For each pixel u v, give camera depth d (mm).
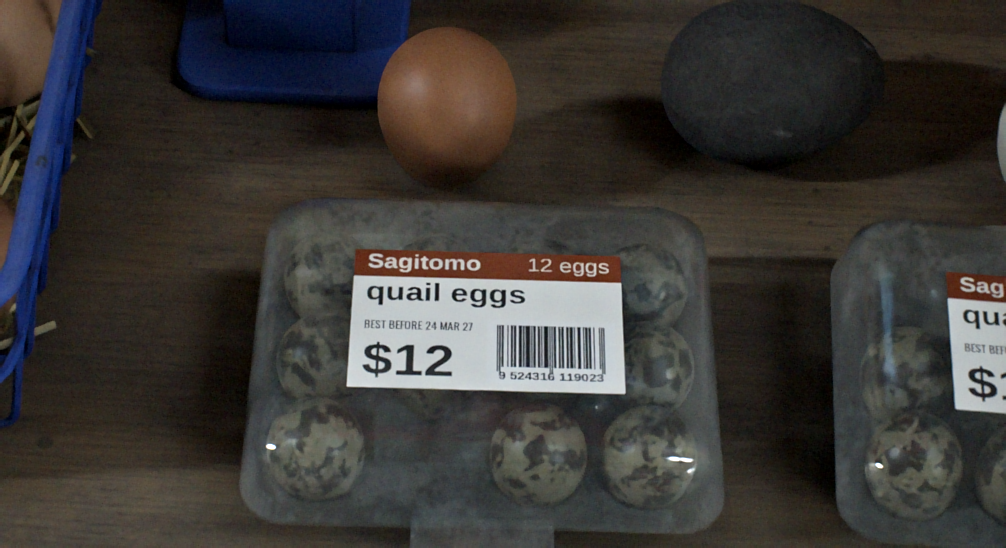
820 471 594
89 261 631
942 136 676
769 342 622
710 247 643
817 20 640
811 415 606
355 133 667
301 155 660
